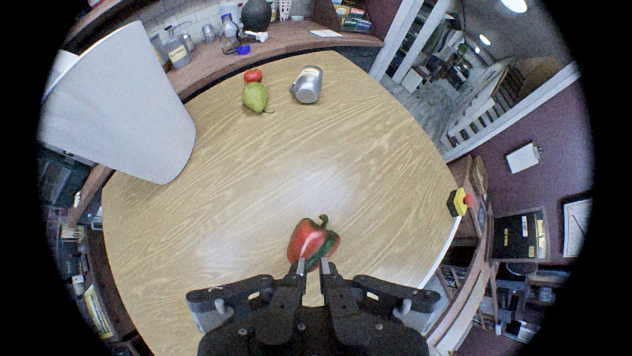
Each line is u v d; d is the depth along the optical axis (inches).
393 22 20.61
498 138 13.31
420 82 72.36
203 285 6.07
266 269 8.03
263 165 11.02
